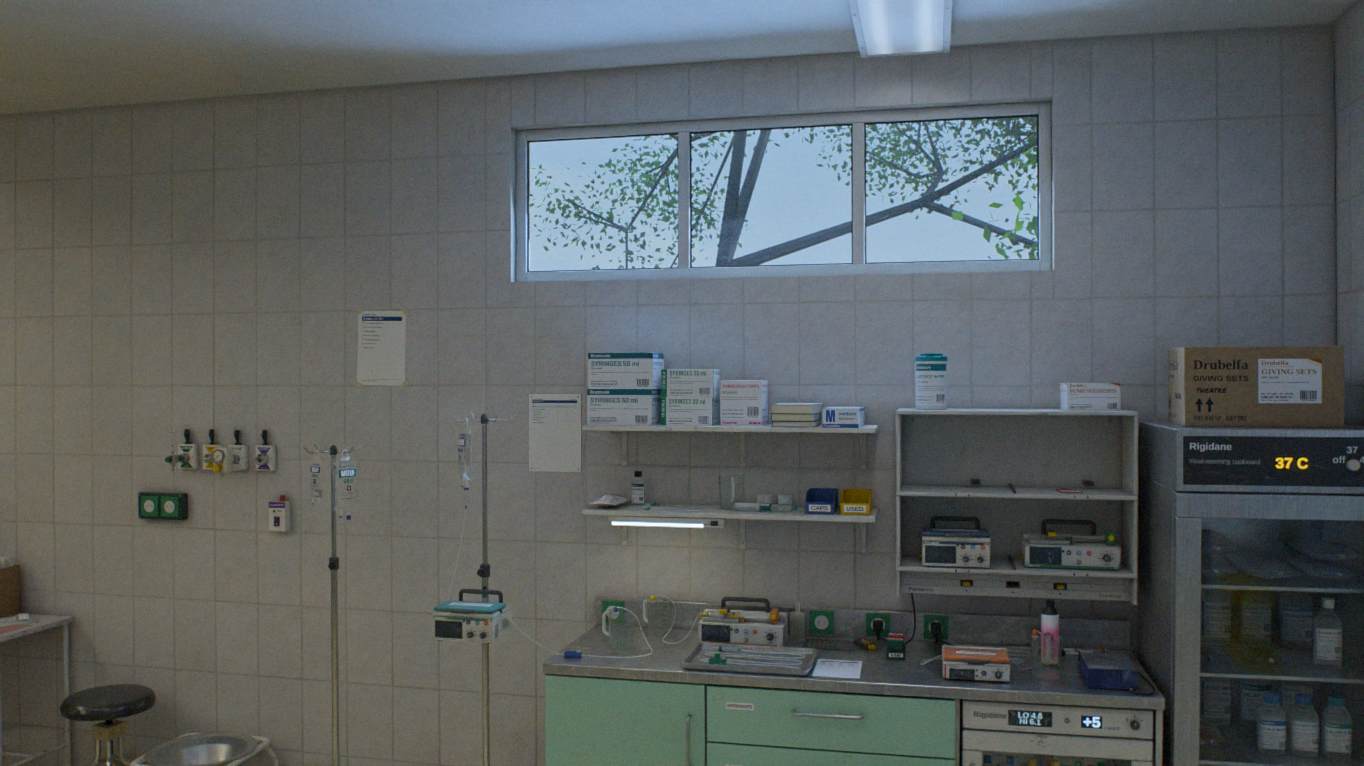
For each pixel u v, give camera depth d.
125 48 3.786
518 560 4.179
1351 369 3.404
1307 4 3.347
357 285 4.329
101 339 4.604
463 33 3.660
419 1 3.344
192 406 4.503
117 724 4.323
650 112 4.054
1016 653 3.624
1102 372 3.699
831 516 3.661
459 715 4.237
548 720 3.524
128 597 4.579
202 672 4.500
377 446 4.311
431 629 4.262
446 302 4.242
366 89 4.317
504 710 4.195
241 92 4.393
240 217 4.448
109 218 4.593
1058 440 3.704
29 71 4.052
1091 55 3.704
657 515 3.796
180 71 4.081
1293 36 3.558
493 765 4.206
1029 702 3.183
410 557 4.281
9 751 4.726
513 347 4.181
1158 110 3.655
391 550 4.302
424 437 4.266
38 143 4.676
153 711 4.554
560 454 4.134
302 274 4.384
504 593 4.193
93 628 4.621
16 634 4.327
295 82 4.252
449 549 4.244
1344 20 3.435
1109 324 3.694
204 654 4.496
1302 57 3.552
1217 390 3.200
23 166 4.694
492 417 4.201
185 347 4.509
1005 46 3.766
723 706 3.393
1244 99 3.593
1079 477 3.689
